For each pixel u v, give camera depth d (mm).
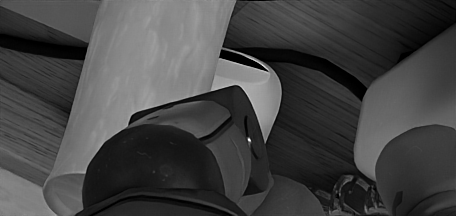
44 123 633
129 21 359
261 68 541
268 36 560
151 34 355
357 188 650
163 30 357
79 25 544
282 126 617
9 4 542
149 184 205
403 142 298
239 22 556
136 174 205
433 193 283
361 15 534
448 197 280
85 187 212
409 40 541
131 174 206
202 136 221
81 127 341
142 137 210
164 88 347
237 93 249
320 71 558
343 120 602
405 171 292
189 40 360
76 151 336
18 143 620
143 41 354
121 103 342
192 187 207
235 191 226
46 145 628
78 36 551
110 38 358
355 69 566
